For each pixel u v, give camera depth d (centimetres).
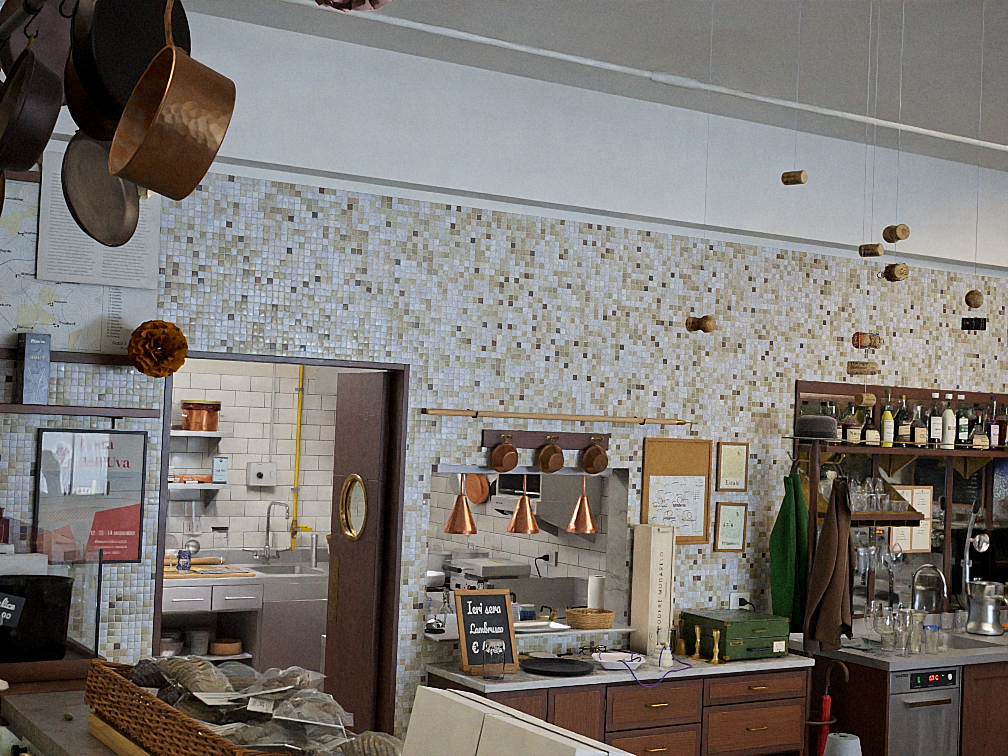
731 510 643.9
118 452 492.1
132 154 205.6
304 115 517.1
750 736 590.9
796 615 632.6
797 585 633.4
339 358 539.9
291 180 529.3
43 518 478.4
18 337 471.6
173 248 504.9
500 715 188.3
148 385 499.8
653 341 622.0
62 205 481.0
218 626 873.1
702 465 635.1
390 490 559.8
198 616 869.5
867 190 674.2
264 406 896.1
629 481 614.6
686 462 630.1
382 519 561.0
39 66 274.9
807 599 630.2
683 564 630.8
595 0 461.1
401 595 554.1
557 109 577.6
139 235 495.4
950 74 536.8
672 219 609.9
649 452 618.9
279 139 511.8
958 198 709.0
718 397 642.1
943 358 723.4
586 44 515.6
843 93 574.1
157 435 501.6
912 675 622.1
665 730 566.8
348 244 542.1
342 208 540.8
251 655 823.7
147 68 203.8
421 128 543.4
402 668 554.3
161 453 502.5
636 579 609.0
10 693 344.2
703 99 594.9
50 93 273.7
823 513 650.1
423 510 559.5
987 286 742.0
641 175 600.9
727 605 644.7
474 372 572.3
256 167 520.7
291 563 898.7
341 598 586.1
